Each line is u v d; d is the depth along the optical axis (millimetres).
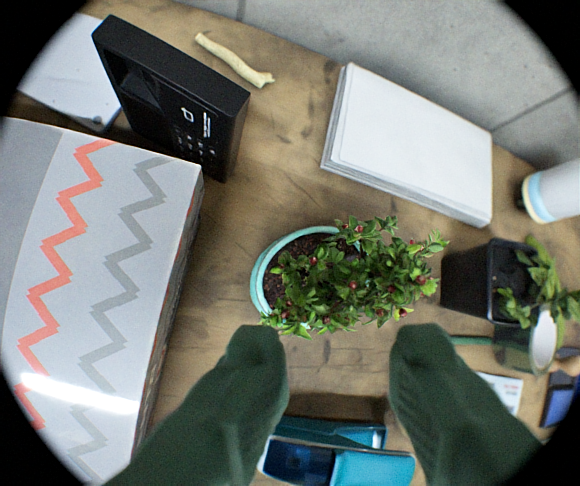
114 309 132
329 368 297
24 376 114
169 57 164
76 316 126
